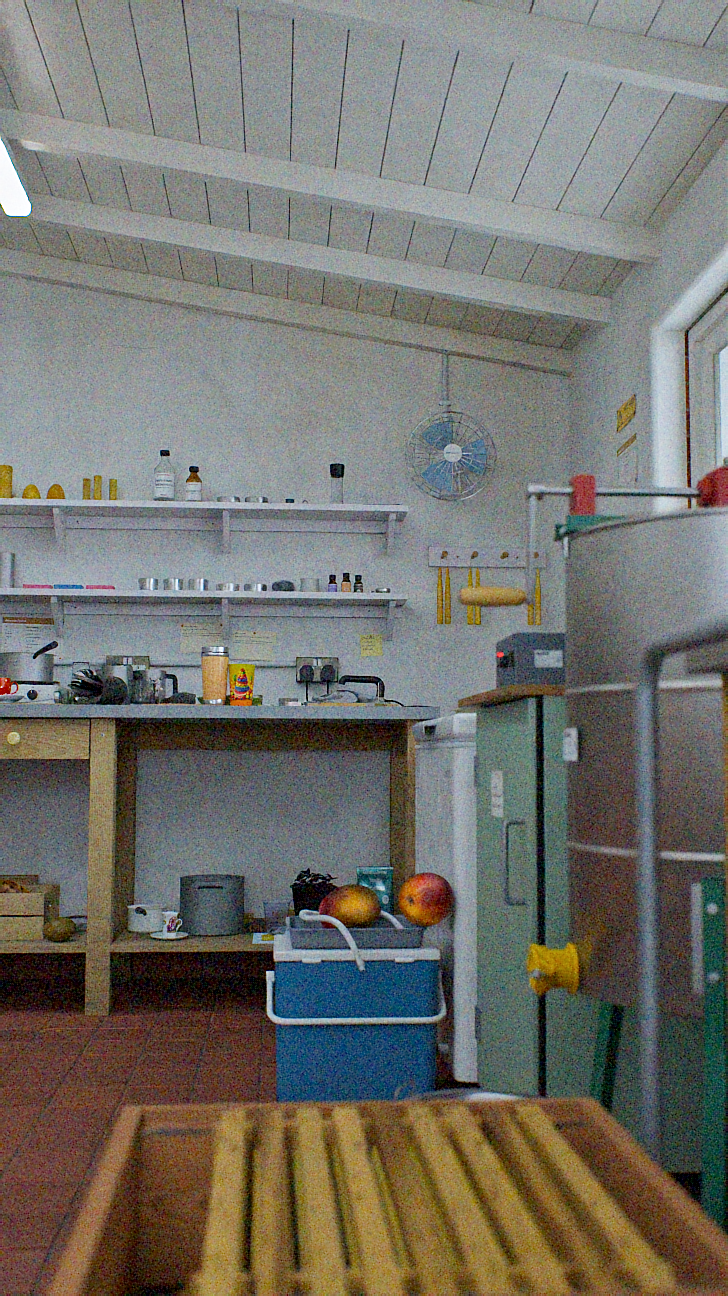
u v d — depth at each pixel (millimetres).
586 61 2619
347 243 3919
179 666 4396
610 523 1652
